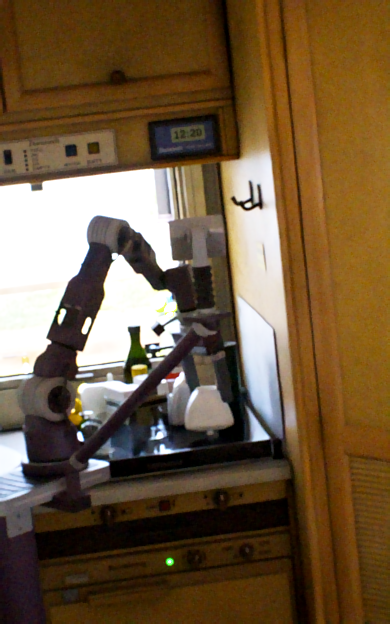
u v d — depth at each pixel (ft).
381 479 9.420
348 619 9.781
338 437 9.537
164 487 10.163
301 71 9.161
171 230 8.367
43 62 10.509
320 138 9.201
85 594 10.240
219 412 10.489
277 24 9.207
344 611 9.791
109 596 10.159
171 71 10.616
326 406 9.550
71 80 10.549
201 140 10.744
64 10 10.469
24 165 10.659
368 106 8.925
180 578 10.296
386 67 8.788
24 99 10.507
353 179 9.100
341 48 8.969
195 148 10.748
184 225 8.376
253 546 10.311
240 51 10.181
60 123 10.601
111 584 10.249
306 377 9.608
